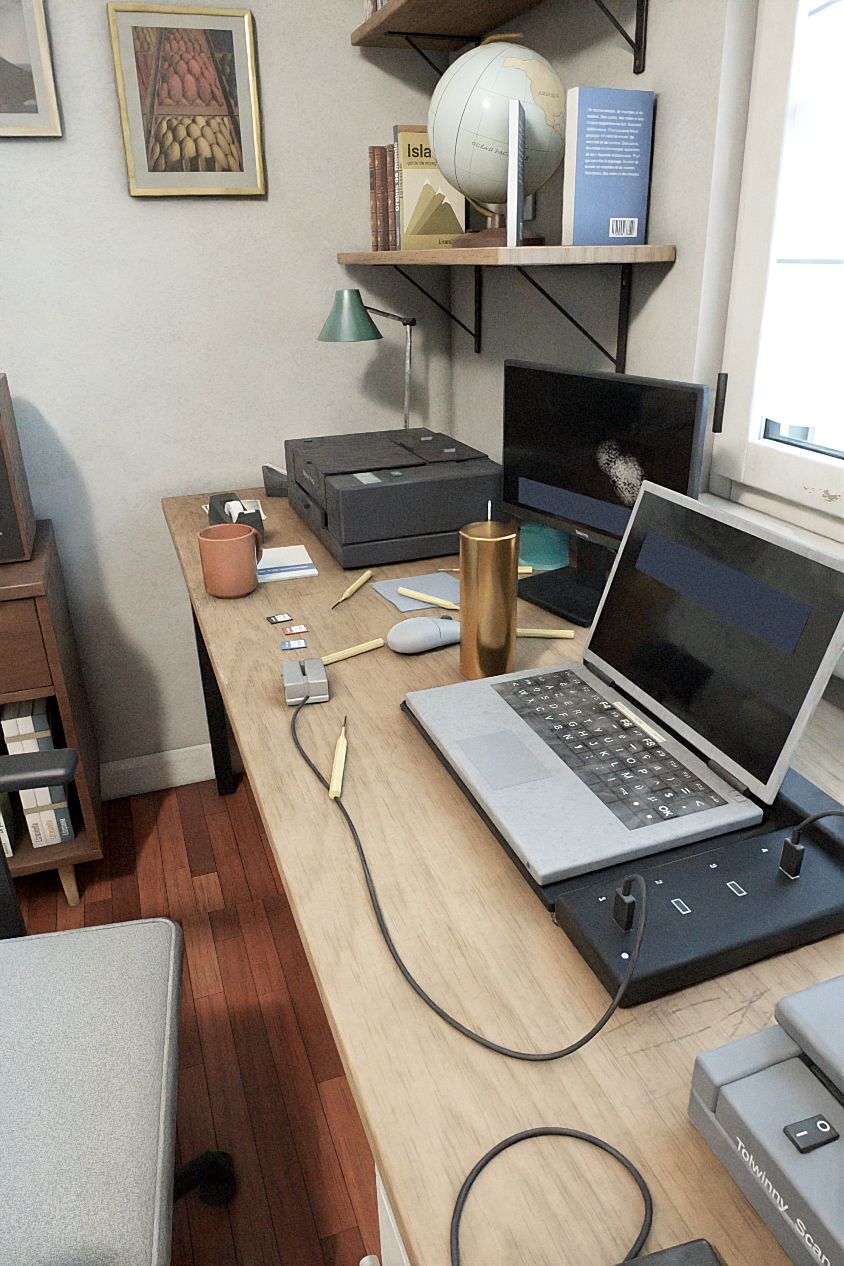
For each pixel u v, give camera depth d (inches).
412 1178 18.45
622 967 22.40
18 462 61.60
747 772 29.28
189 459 73.01
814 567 27.87
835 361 37.66
